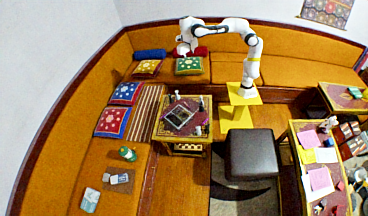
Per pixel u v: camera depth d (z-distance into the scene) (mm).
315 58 1790
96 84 1406
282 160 1265
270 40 1764
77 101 1143
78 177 1080
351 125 1028
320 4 1151
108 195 979
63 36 960
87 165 1160
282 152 1350
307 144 900
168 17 1800
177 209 1239
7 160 485
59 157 899
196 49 1938
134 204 941
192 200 1286
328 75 1591
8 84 522
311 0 1163
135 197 976
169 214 1211
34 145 688
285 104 1887
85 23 1199
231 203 1211
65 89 1032
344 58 1578
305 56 1819
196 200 1282
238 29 841
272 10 1481
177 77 1807
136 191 1007
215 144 1648
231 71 1781
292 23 1519
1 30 382
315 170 764
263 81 1648
